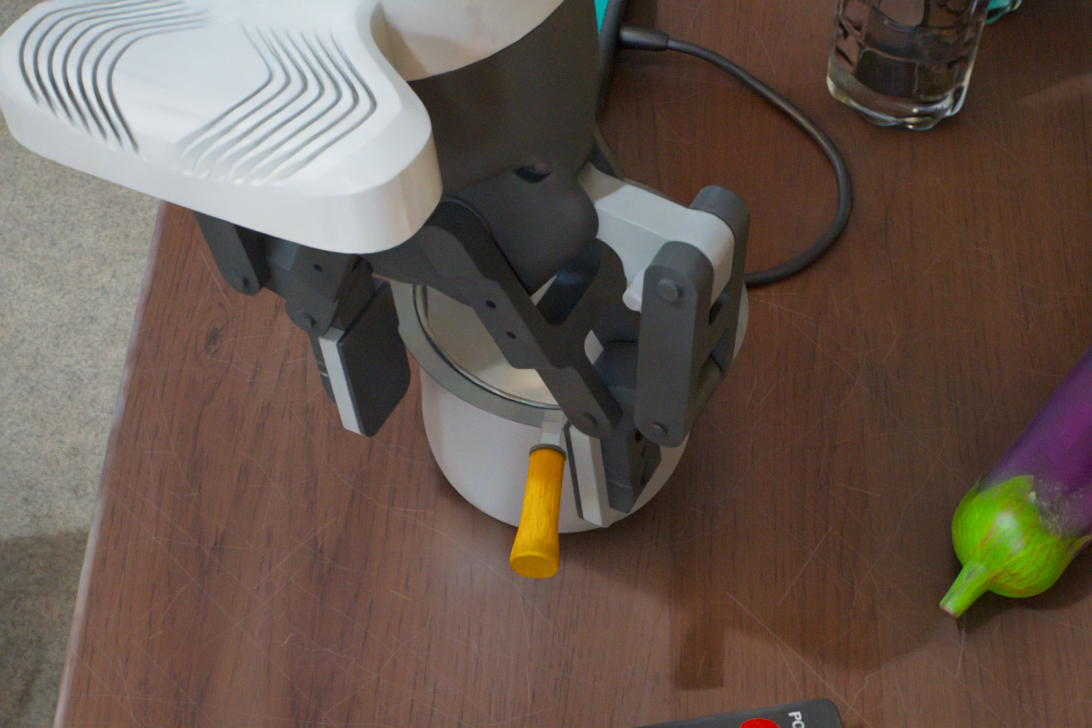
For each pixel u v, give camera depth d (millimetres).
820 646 563
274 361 605
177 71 365
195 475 578
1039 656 568
